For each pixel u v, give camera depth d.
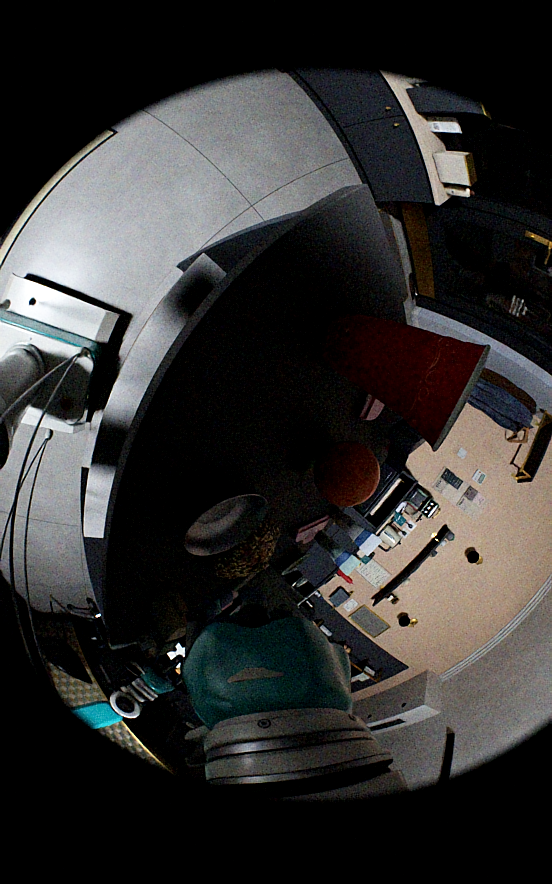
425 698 0.700
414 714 0.579
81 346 0.280
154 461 0.108
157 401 0.092
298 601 0.362
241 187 0.389
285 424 0.183
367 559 1.599
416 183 0.436
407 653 1.336
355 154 0.394
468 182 0.282
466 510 1.604
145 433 0.095
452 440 1.839
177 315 0.317
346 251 0.113
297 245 0.091
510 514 1.383
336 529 1.662
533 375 1.134
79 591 0.610
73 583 0.563
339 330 0.140
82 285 0.266
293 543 0.426
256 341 0.117
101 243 0.224
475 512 1.557
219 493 0.142
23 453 0.267
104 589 0.110
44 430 0.350
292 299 0.115
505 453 1.551
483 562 1.377
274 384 0.148
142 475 0.105
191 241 0.455
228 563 0.201
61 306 0.205
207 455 0.139
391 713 0.703
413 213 0.803
